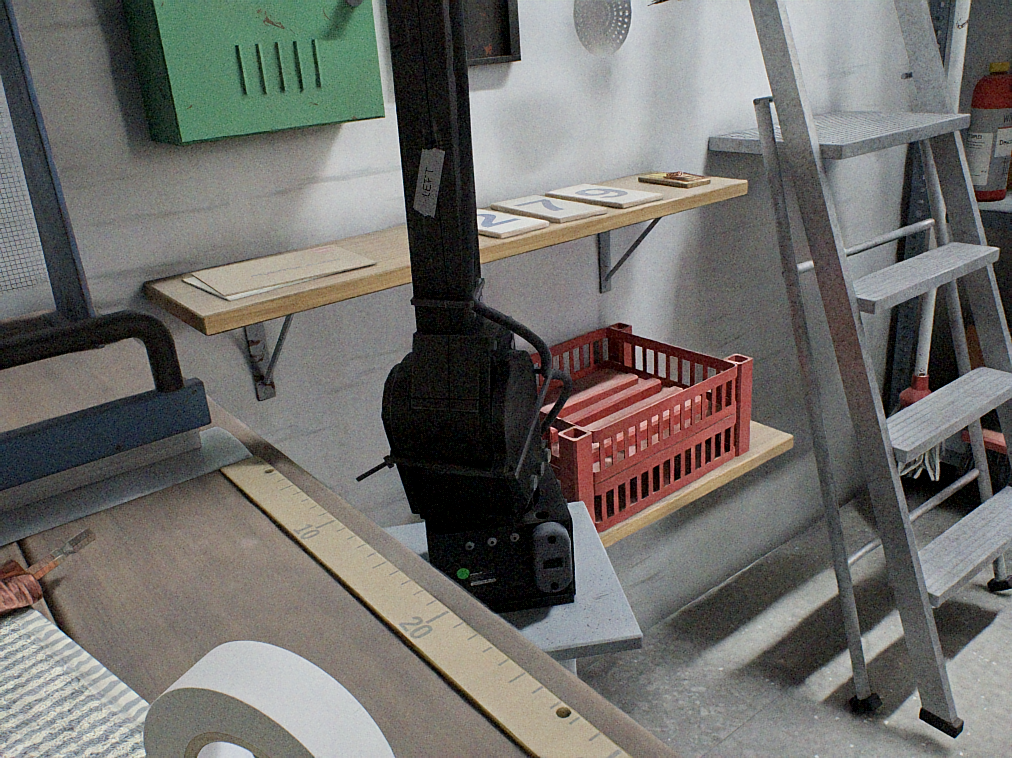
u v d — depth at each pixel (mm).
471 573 580
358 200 1055
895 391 1962
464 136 456
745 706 1460
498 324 524
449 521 578
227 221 963
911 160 1814
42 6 806
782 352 1701
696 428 1143
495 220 1053
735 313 1576
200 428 557
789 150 1280
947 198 1508
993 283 1497
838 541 1371
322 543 417
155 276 930
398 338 1141
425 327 518
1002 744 1349
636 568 1588
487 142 1149
